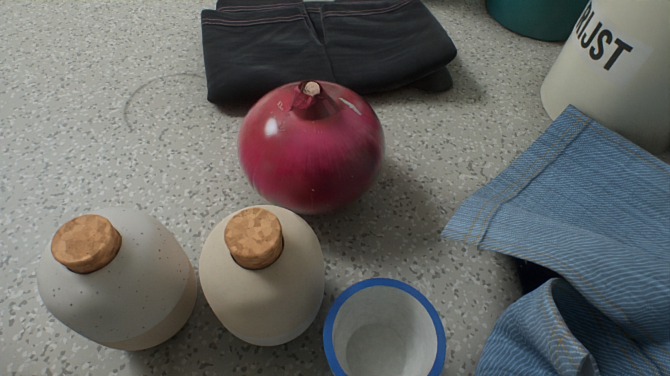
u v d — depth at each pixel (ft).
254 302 0.498
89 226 0.500
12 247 0.761
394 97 1.042
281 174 0.668
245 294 0.497
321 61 1.034
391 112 1.009
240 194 0.849
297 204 0.698
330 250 0.781
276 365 0.657
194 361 0.656
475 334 0.698
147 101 1.001
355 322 0.604
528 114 1.023
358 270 0.759
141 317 0.533
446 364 0.668
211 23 1.091
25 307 0.697
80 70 1.058
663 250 0.789
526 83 1.093
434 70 0.994
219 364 0.655
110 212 0.552
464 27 1.237
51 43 1.119
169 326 0.601
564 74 0.943
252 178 0.705
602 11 0.816
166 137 0.934
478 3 1.319
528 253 0.572
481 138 0.968
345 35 1.103
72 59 1.083
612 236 0.801
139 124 0.955
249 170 0.700
